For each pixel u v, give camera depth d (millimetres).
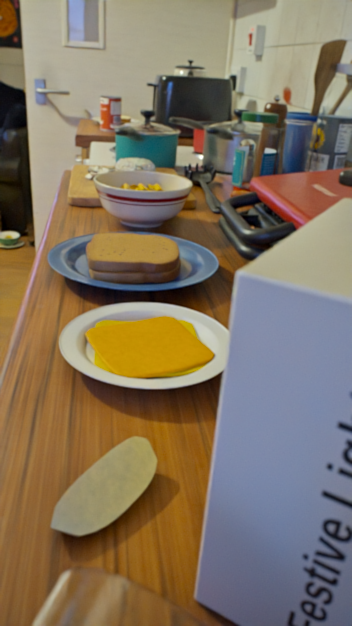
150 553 254
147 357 398
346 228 213
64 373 395
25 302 505
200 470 309
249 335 166
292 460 175
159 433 338
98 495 268
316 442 168
